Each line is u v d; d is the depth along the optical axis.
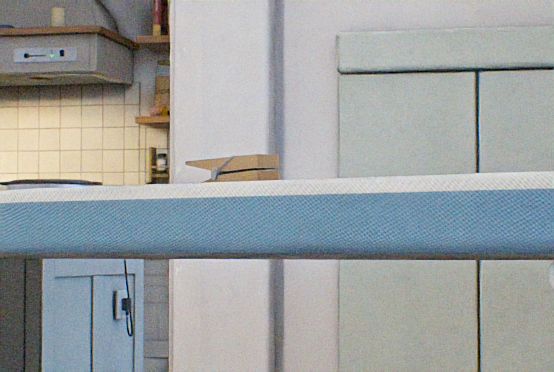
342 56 0.930
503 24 0.921
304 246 0.500
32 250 0.573
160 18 5.990
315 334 0.936
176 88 0.952
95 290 3.906
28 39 5.813
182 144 0.947
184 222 0.528
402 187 0.480
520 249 0.456
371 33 0.927
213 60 0.938
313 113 0.944
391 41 0.924
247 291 0.925
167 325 5.529
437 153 0.920
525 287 0.903
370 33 0.927
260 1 0.933
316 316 0.937
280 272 0.944
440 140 0.920
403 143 0.925
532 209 0.453
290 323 0.940
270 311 0.929
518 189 0.456
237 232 0.515
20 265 3.536
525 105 0.909
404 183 0.480
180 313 0.942
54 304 3.618
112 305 4.071
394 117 0.927
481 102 0.915
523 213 0.454
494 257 0.465
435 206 0.471
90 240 0.554
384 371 0.920
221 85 0.936
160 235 0.534
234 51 0.936
